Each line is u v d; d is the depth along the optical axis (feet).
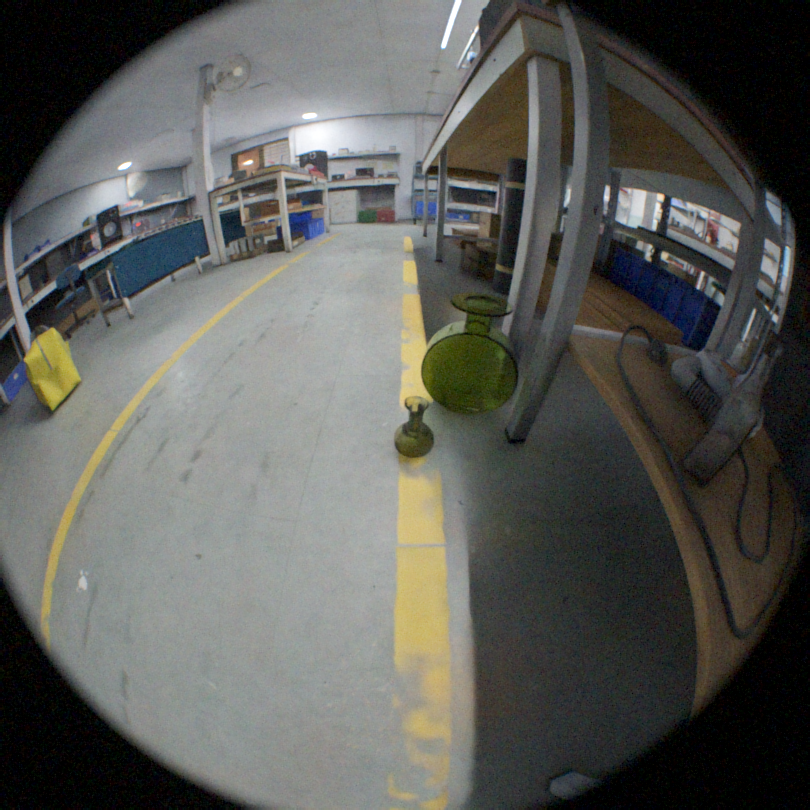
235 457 1.395
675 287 1.920
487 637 0.741
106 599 0.532
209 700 0.388
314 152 10.003
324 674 0.625
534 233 1.055
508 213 2.740
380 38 2.396
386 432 1.566
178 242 4.716
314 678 0.605
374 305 3.016
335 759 0.298
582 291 0.855
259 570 0.933
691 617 0.444
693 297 1.636
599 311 1.988
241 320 2.885
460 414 1.677
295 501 1.215
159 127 3.457
